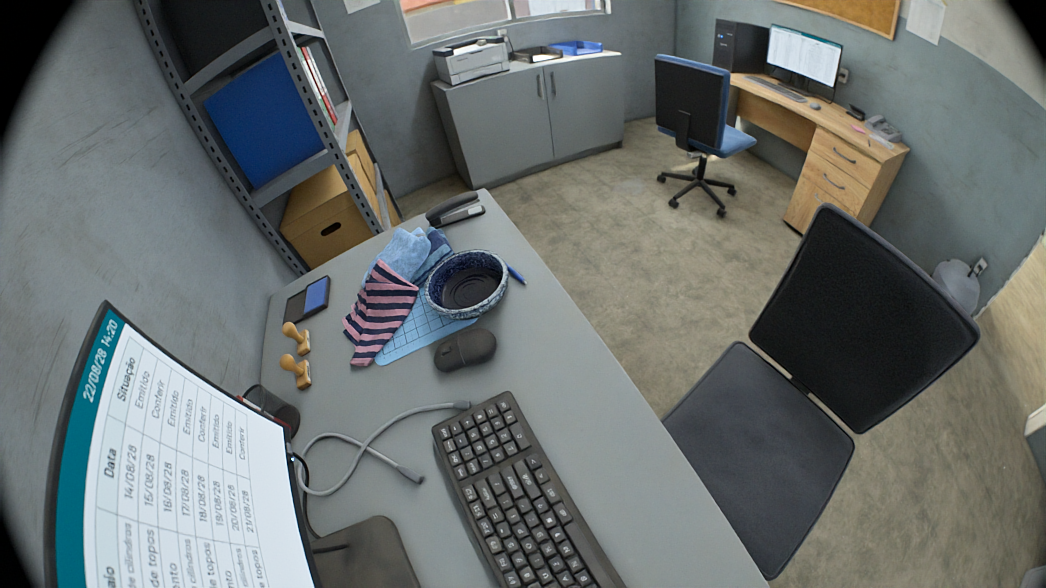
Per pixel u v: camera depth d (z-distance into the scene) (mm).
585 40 1978
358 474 449
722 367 760
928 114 745
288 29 457
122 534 75
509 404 479
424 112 1969
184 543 128
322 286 708
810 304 564
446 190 2305
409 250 623
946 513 581
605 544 361
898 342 406
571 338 548
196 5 262
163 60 280
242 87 514
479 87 1604
